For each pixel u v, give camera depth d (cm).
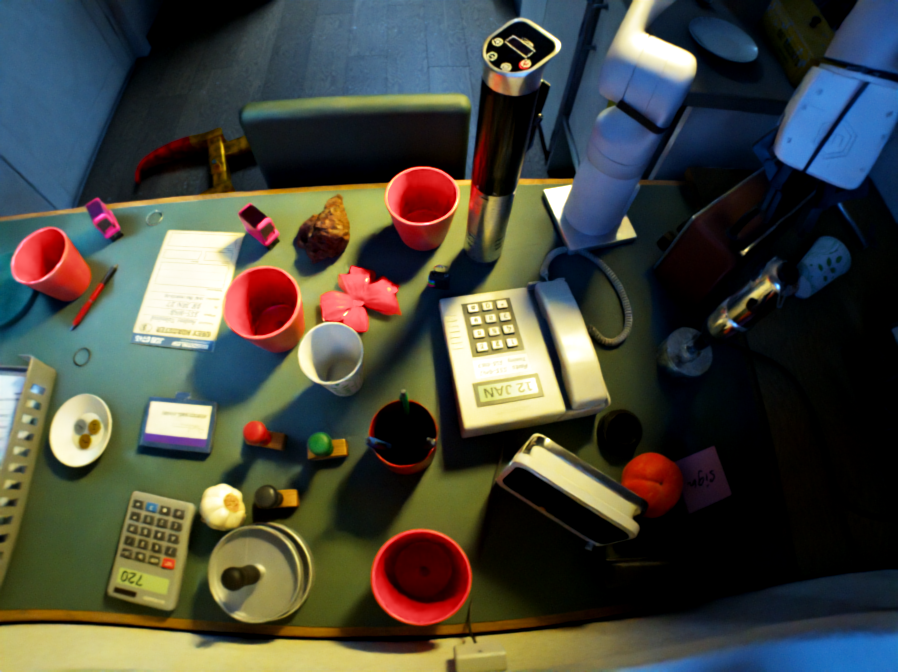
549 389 61.5
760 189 62.8
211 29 220.7
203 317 71.2
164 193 174.0
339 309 69.8
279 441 61.7
